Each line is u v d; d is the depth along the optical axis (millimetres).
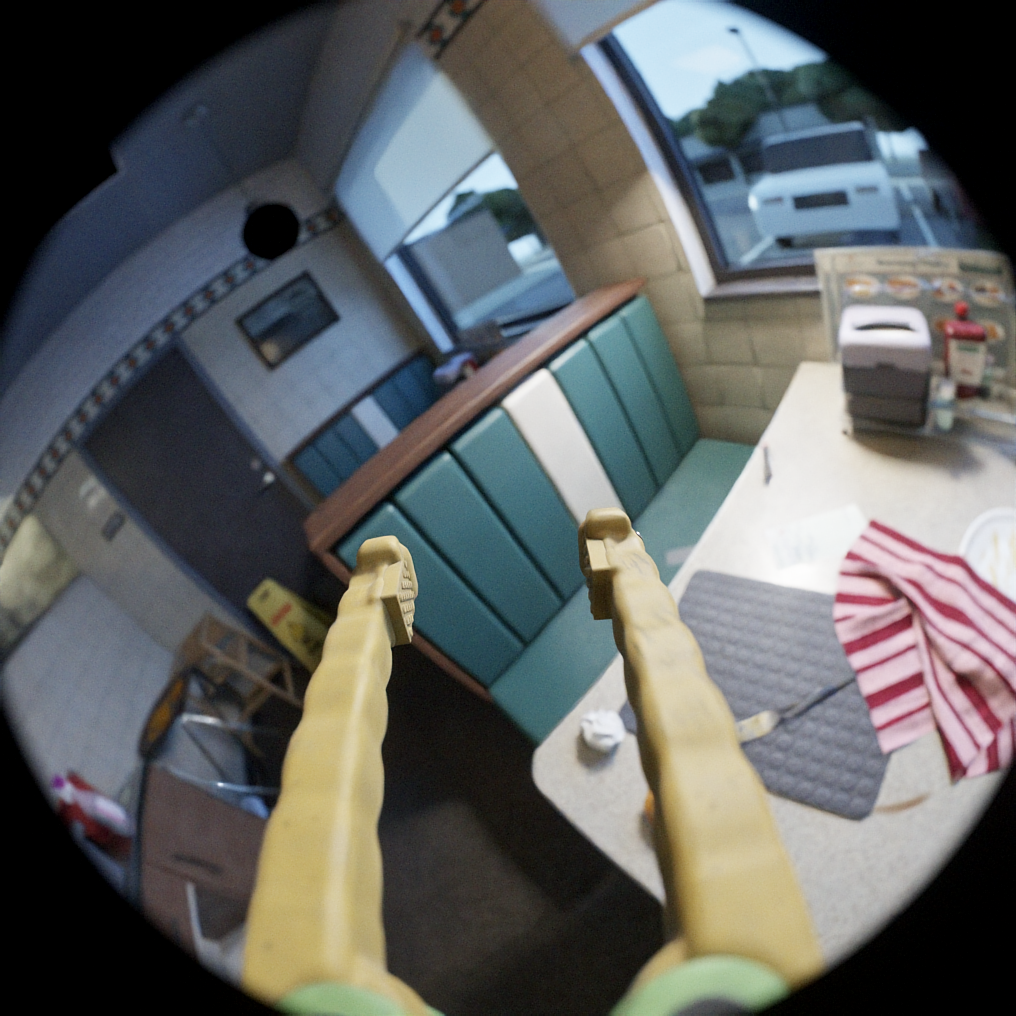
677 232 819
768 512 581
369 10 526
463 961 673
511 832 1008
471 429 809
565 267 1185
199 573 1893
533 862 899
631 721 457
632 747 433
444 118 881
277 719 1980
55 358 1035
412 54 671
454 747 1363
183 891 439
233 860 690
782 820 272
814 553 481
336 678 74
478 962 662
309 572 2337
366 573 126
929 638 292
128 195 766
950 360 363
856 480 514
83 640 1103
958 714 212
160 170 805
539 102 701
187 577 1838
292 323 1906
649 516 1135
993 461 339
